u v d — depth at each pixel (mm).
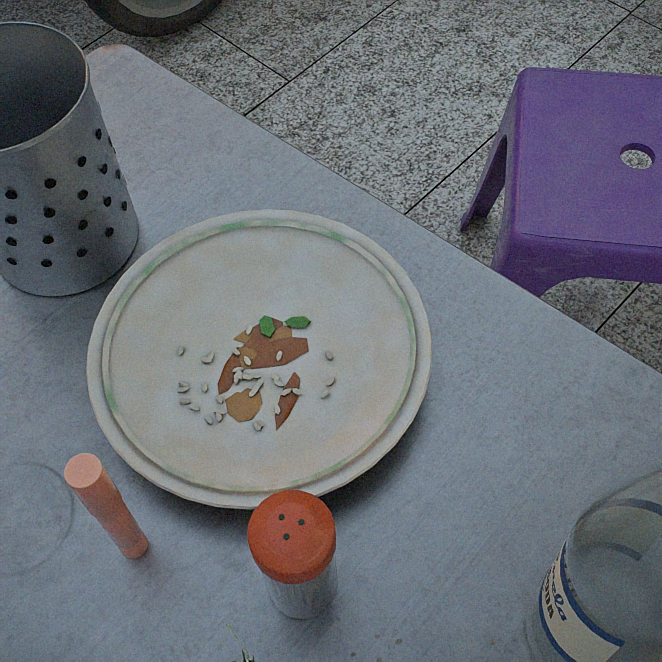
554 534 459
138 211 580
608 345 516
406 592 446
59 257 515
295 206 577
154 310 523
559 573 359
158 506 474
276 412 489
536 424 491
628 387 501
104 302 513
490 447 485
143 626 442
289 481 458
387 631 437
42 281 532
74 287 541
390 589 447
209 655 434
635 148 897
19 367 522
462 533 461
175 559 459
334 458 466
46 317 539
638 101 919
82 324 536
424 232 563
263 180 590
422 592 446
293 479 459
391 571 452
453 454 484
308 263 538
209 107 627
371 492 474
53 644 439
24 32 490
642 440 484
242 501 448
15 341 531
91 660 434
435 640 434
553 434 488
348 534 463
